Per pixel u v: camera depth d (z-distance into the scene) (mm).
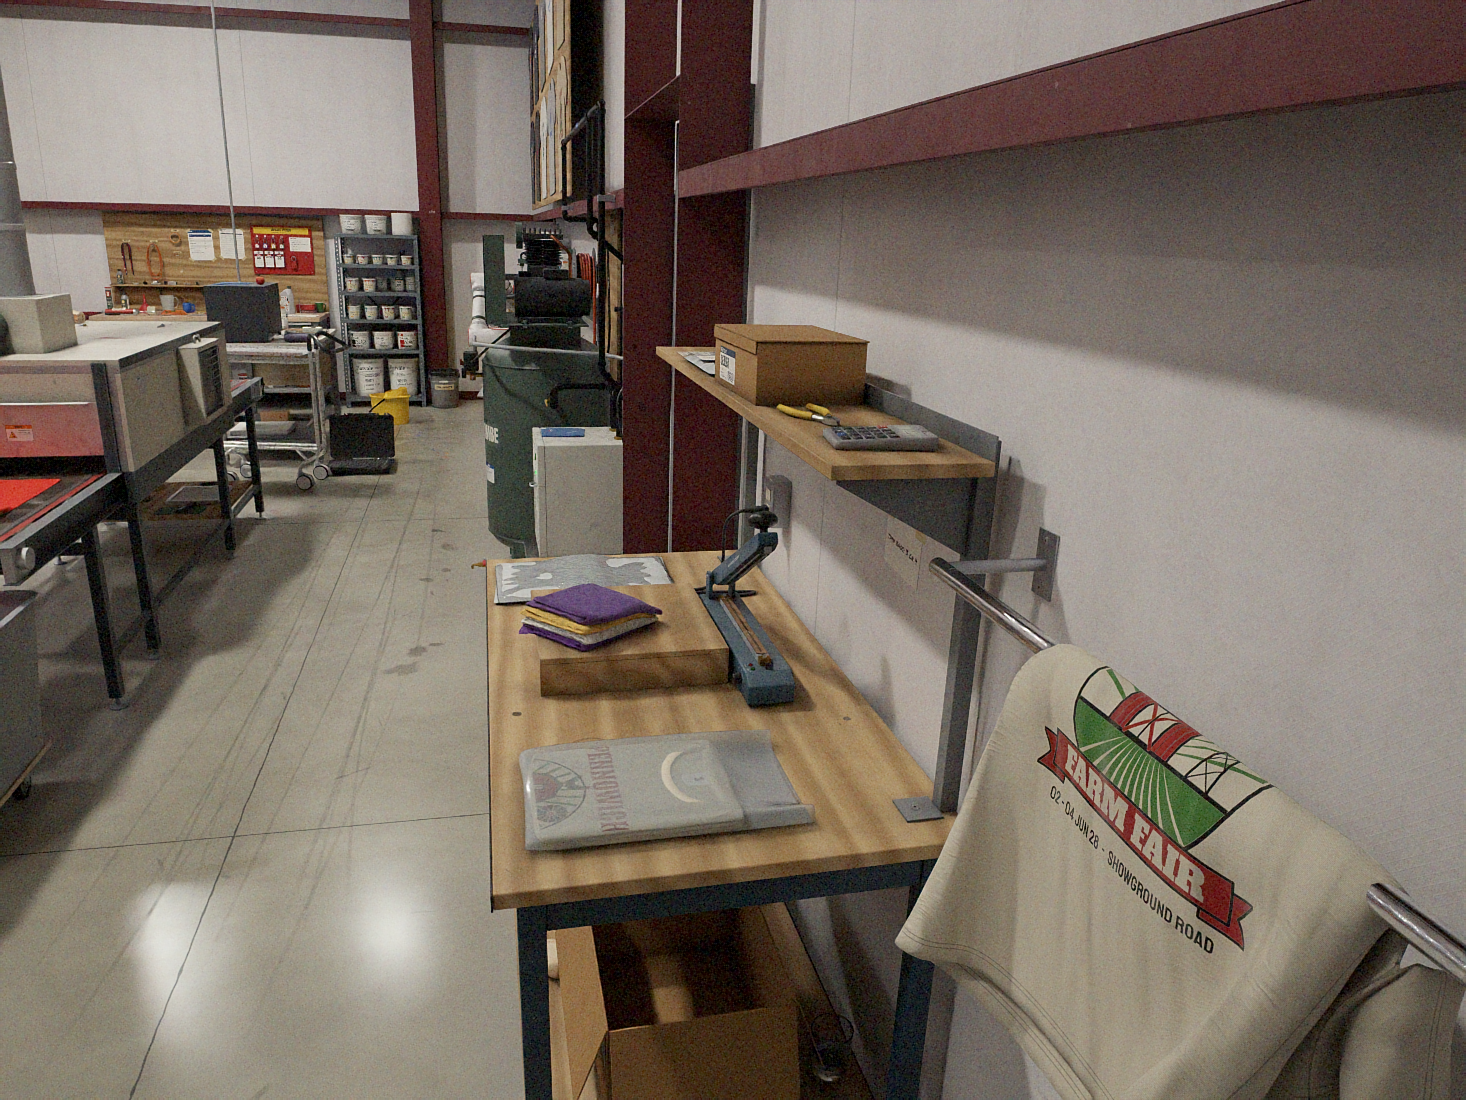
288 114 9263
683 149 2528
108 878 2678
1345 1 568
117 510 3833
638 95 3442
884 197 1750
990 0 1358
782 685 1827
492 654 2021
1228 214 939
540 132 7851
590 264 5507
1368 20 553
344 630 4402
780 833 1447
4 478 3635
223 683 3851
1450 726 735
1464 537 719
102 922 2507
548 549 4047
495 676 1922
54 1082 2026
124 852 2793
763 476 2608
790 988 1765
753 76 2547
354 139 9459
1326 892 637
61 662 3973
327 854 2828
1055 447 1252
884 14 1714
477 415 9579
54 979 2307
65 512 3180
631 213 3559
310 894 2654
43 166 8920
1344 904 630
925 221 1592
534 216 9658
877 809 1517
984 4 1374
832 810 1511
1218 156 948
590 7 6093
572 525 4039
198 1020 2211
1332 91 581
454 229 9917
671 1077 1671
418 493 6707
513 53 9551
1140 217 1068
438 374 9761
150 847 2821
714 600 2184
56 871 2695
